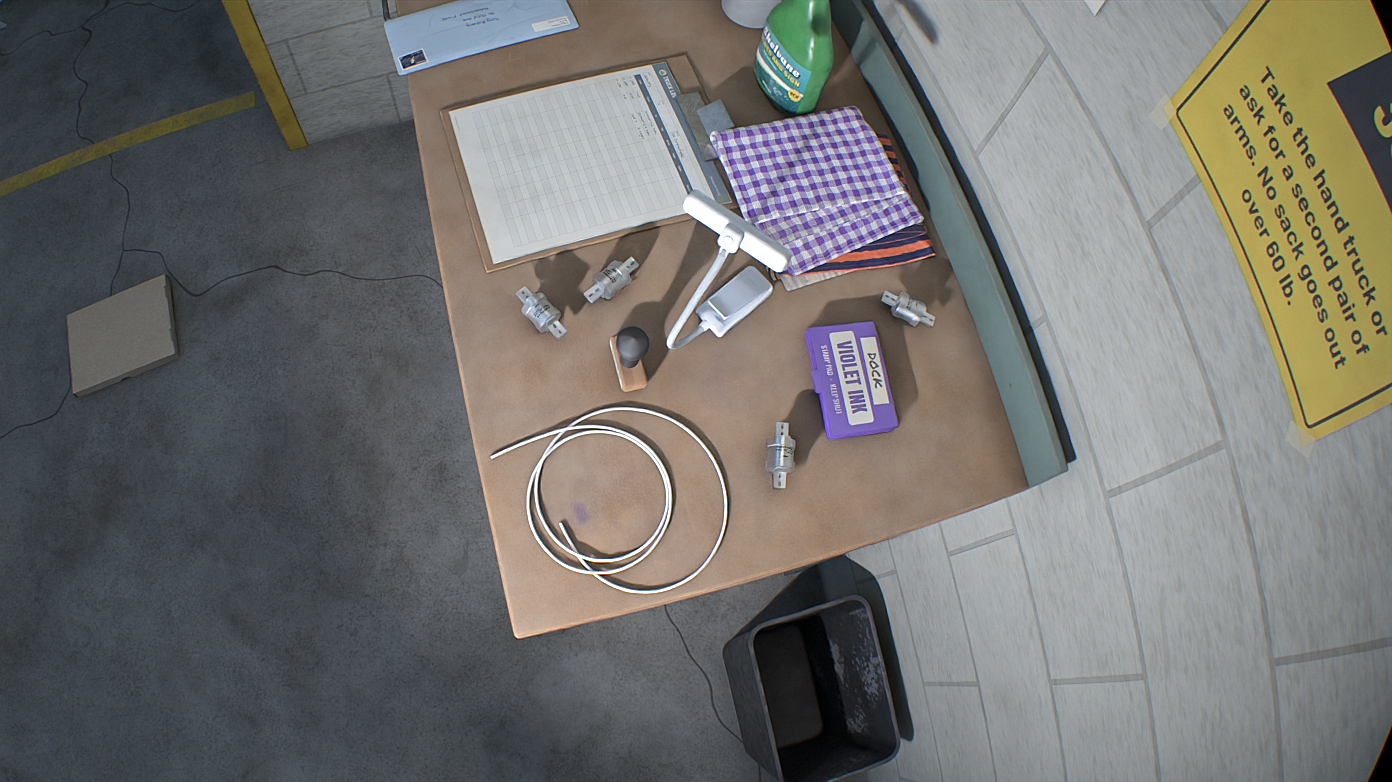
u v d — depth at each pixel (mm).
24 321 1874
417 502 1727
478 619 1648
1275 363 430
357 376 1817
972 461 806
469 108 941
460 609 1655
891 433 817
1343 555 358
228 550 1690
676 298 866
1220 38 404
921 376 838
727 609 1650
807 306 863
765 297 856
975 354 846
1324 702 363
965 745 1064
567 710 1587
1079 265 680
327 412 1790
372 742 1562
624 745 1562
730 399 830
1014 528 888
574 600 768
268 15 1552
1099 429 693
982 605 989
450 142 928
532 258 878
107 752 1529
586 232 885
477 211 897
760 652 1615
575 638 1635
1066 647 786
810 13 797
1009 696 927
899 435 817
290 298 1880
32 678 1576
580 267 878
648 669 1613
